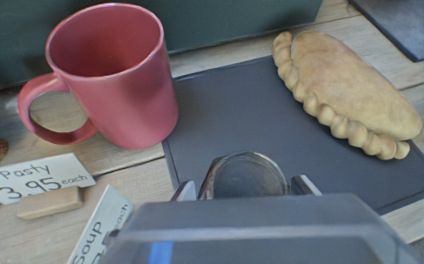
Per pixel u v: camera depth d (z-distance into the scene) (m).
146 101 0.189
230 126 0.254
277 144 0.245
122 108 0.183
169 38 0.275
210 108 0.266
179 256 0.082
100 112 0.186
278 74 0.278
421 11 0.357
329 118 0.235
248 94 0.277
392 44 0.330
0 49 0.227
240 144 0.244
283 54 0.276
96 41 0.216
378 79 0.235
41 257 0.189
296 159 0.236
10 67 0.244
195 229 0.091
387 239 0.083
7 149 0.235
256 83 0.286
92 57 0.222
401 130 0.226
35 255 0.190
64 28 0.188
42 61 0.249
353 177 0.228
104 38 0.219
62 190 0.203
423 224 0.208
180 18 0.259
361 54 0.318
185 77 0.289
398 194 0.221
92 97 0.171
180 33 0.274
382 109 0.223
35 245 0.193
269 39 0.330
